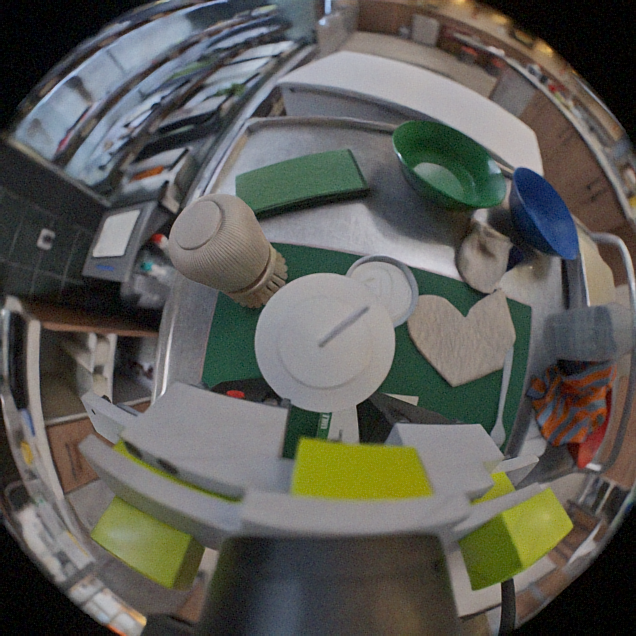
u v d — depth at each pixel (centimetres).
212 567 97.0
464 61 121.8
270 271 19.1
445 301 21.2
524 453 17.8
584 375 11.8
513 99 65.2
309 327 7.7
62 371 61.8
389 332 8.0
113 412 5.1
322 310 7.8
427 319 21.2
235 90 68.7
